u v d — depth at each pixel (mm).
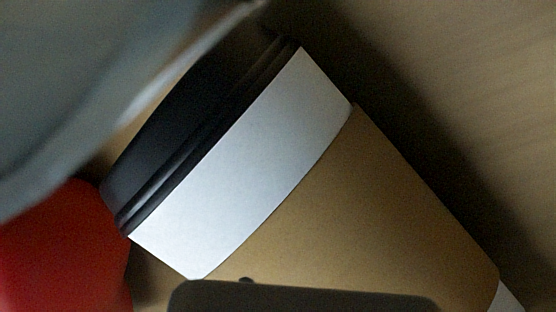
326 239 252
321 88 264
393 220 258
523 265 292
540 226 283
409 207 262
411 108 284
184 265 265
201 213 251
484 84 269
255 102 249
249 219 251
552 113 264
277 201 250
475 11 260
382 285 256
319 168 252
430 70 275
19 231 320
